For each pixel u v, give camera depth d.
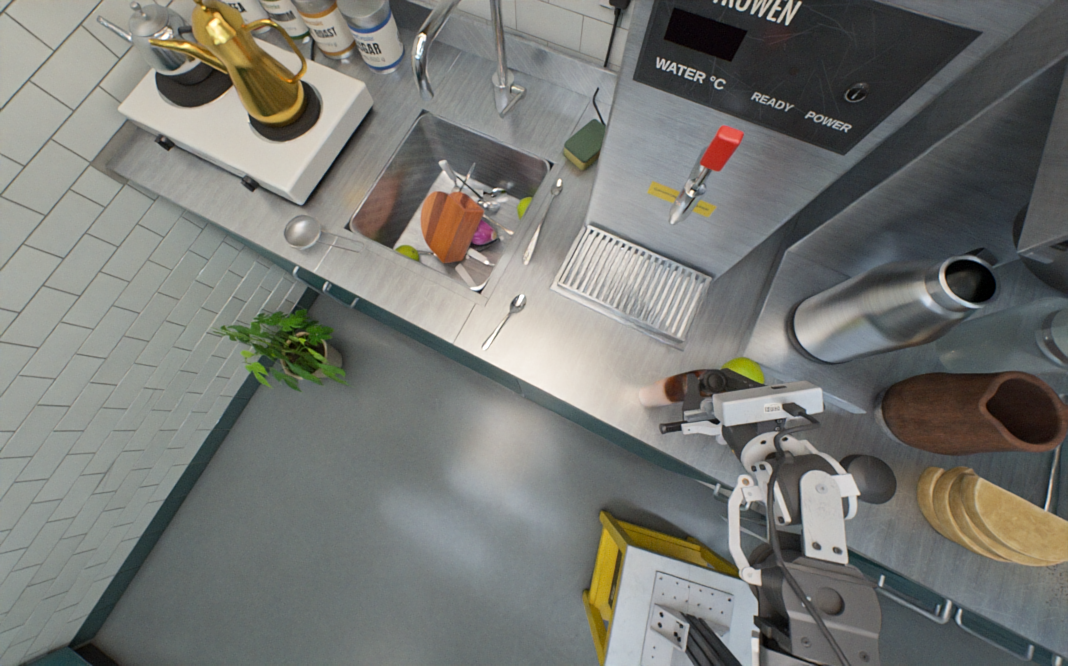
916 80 0.317
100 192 0.905
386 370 1.667
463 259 1.002
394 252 0.803
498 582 1.452
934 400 0.569
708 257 0.673
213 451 1.608
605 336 0.737
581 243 0.743
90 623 1.435
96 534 1.293
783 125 0.402
